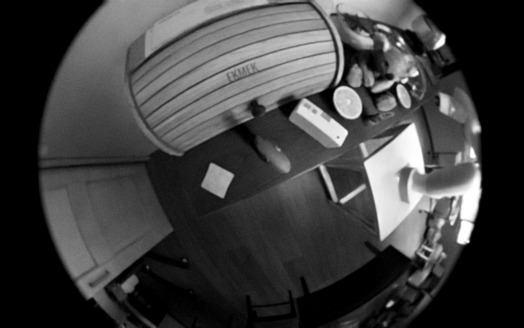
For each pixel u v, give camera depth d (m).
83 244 0.254
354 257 1.228
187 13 0.180
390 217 0.492
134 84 0.203
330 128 0.287
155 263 1.287
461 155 0.448
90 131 0.369
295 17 0.197
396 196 0.490
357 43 0.354
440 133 0.875
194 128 0.298
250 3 0.177
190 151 0.375
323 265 1.238
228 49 0.213
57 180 0.184
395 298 0.374
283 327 0.772
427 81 0.340
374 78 0.318
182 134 0.298
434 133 1.018
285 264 1.245
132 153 0.934
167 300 1.310
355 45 0.355
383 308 0.445
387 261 0.697
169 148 0.305
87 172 0.506
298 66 0.257
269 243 1.244
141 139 0.841
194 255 1.266
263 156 0.204
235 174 0.373
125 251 0.586
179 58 0.204
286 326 0.772
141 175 1.142
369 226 0.609
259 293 1.261
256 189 0.373
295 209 1.233
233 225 1.248
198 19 0.180
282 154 0.200
